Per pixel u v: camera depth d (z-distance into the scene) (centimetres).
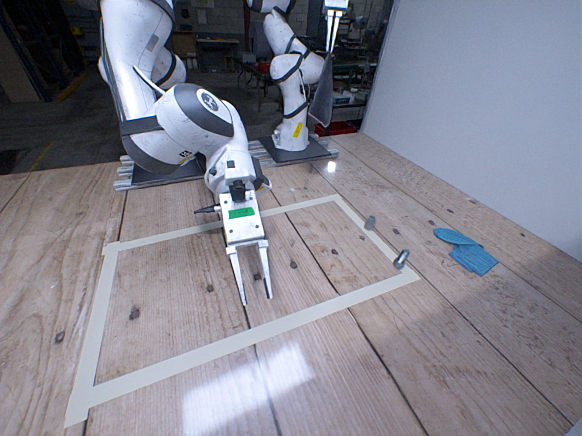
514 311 57.1
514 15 72.8
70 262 61.4
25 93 425.6
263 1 91.4
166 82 77.7
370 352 48.3
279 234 73.4
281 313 53.7
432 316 55.0
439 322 54.0
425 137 108.6
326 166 109.7
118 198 83.1
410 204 89.6
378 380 44.5
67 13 668.8
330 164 111.4
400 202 90.2
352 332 51.2
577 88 64.5
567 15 63.4
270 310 54.1
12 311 50.9
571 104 66.1
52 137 323.8
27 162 269.8
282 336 49.8
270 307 54.7
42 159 276.7
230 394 41.7
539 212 77.3
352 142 133.6
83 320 50.2
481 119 86.7
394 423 39.8
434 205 89.9
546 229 76.6
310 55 93.2
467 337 51.7
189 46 709.0
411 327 52.8
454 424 40.1
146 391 41.4
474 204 91.8
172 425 38.2
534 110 73.2
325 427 39.0
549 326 54.6
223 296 56.2
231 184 36.2
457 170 98.6
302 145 112.8
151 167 39.3
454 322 54.2
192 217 77.4
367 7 844.6
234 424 38.7
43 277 57.6
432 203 90.8
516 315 56.4
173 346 47.2
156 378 42.9
